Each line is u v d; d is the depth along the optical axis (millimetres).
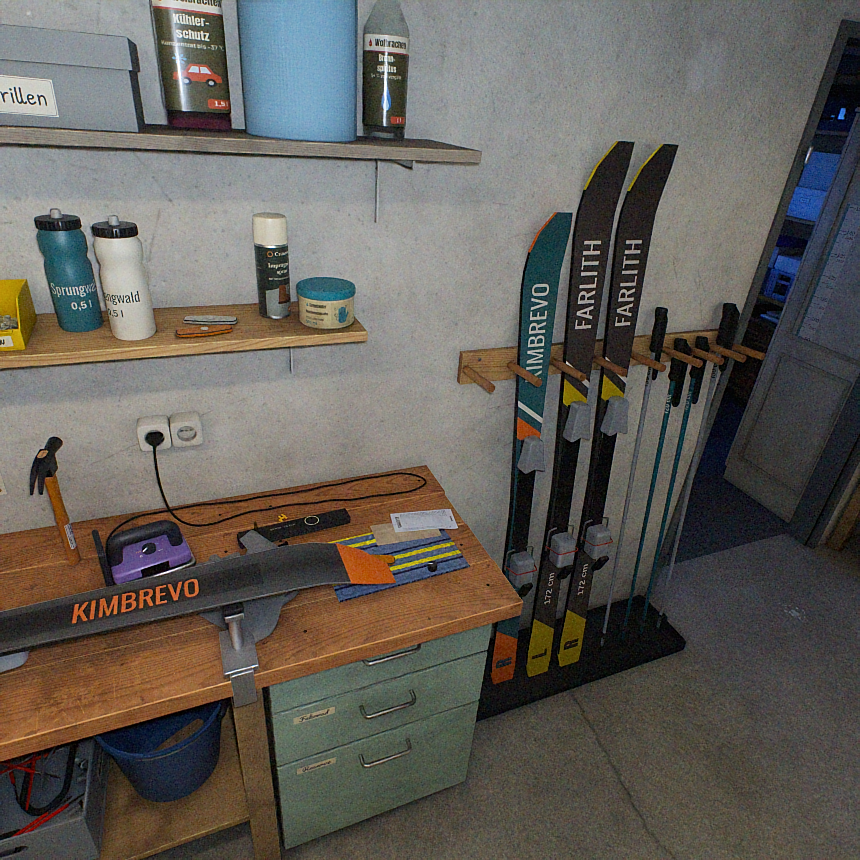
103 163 1060
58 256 997
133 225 988
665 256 1658
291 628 1140
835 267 2652
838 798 1799
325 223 1259
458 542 1399
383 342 1448
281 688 1185
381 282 1371
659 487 2171
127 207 1106
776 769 1866
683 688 2108
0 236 1054
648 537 2300
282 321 1193
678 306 1769
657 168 1470
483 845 1613
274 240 1129
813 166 3604
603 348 1674
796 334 2864
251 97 963
